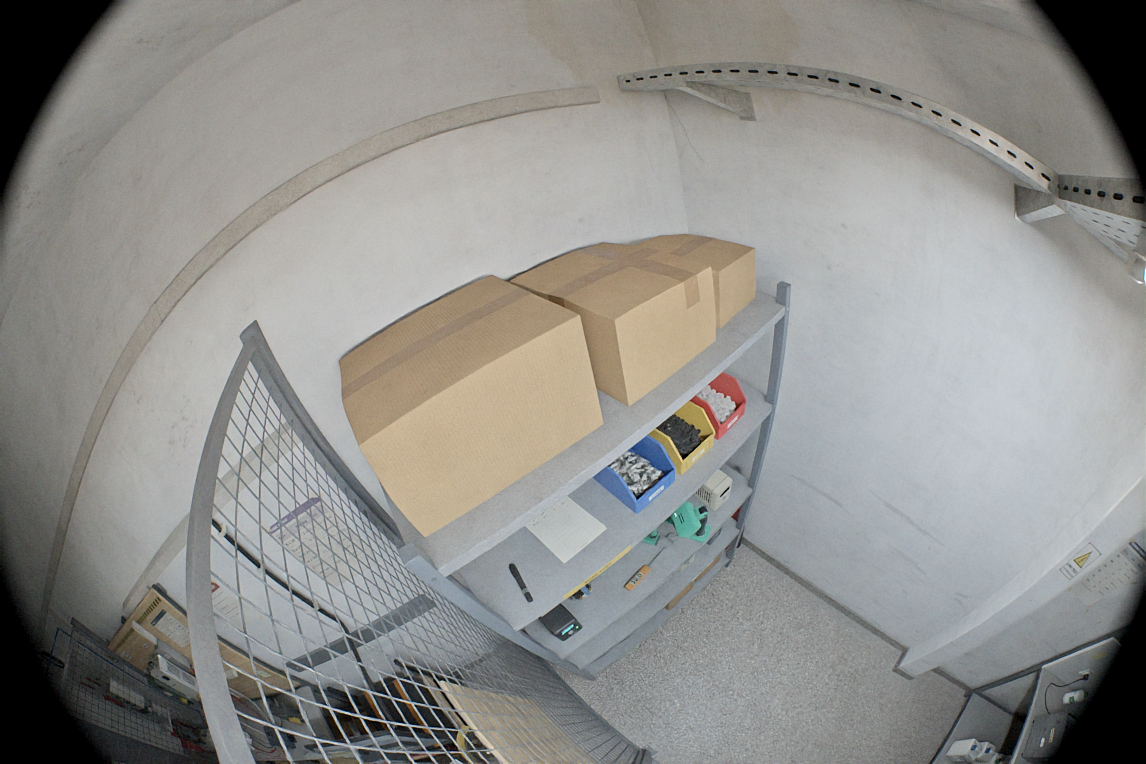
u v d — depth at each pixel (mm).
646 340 721
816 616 1544
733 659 1538
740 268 879
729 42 612
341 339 771
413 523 574
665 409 739
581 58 750
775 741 928
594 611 1233
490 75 658
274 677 765
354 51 396
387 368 599
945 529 726
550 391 627
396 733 633
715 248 924
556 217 991
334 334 754
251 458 644
